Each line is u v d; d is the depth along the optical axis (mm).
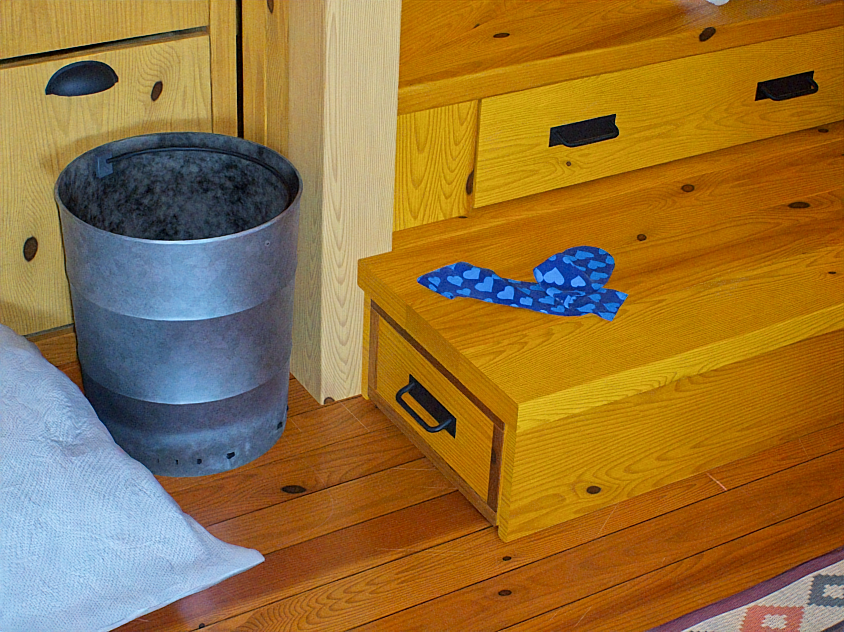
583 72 2283
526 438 1964
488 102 2244
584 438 2022
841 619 1939
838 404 2280
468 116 2238
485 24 2344
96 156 2130
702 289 2164
